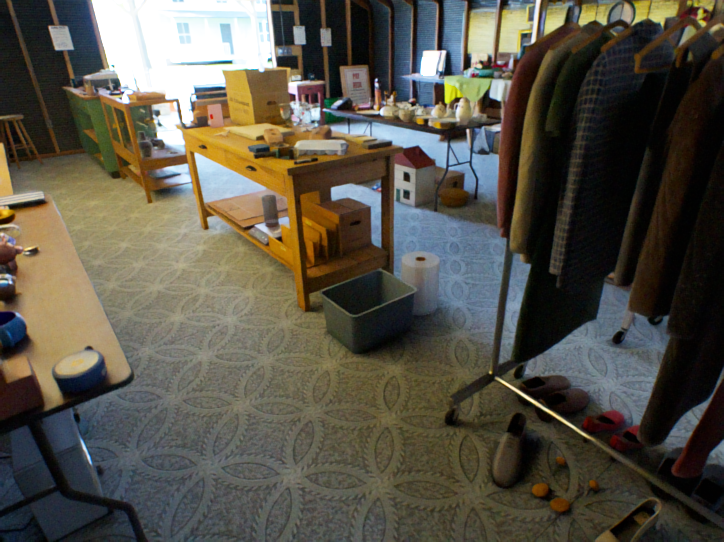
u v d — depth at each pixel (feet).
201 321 8.572
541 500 5.136
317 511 5.075
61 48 20.253
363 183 16.471
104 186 16.842
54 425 4.799
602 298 9.004
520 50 20.652
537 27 4.434
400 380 6.981
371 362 7.383
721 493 4.882
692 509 4.860
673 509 5.005
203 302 9.196
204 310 8.921
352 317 7.185
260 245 10.049
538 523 4.895
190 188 16.375
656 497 5.139
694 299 3.326
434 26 25.298
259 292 9.511
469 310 8.715
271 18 25.233
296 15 26.037
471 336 7.961
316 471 5.544
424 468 5.550
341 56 28.920
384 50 29.023
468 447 5.818
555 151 4.205
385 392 6.752
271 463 5.663
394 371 7.172
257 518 5.016
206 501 5.214
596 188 4.026
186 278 10.145
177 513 5.089
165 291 9.636
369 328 7.467
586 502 5.102
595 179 3.949
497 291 9.337
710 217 3.102
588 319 5.630
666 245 3.393
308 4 26.513
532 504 5.095
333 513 5.049
